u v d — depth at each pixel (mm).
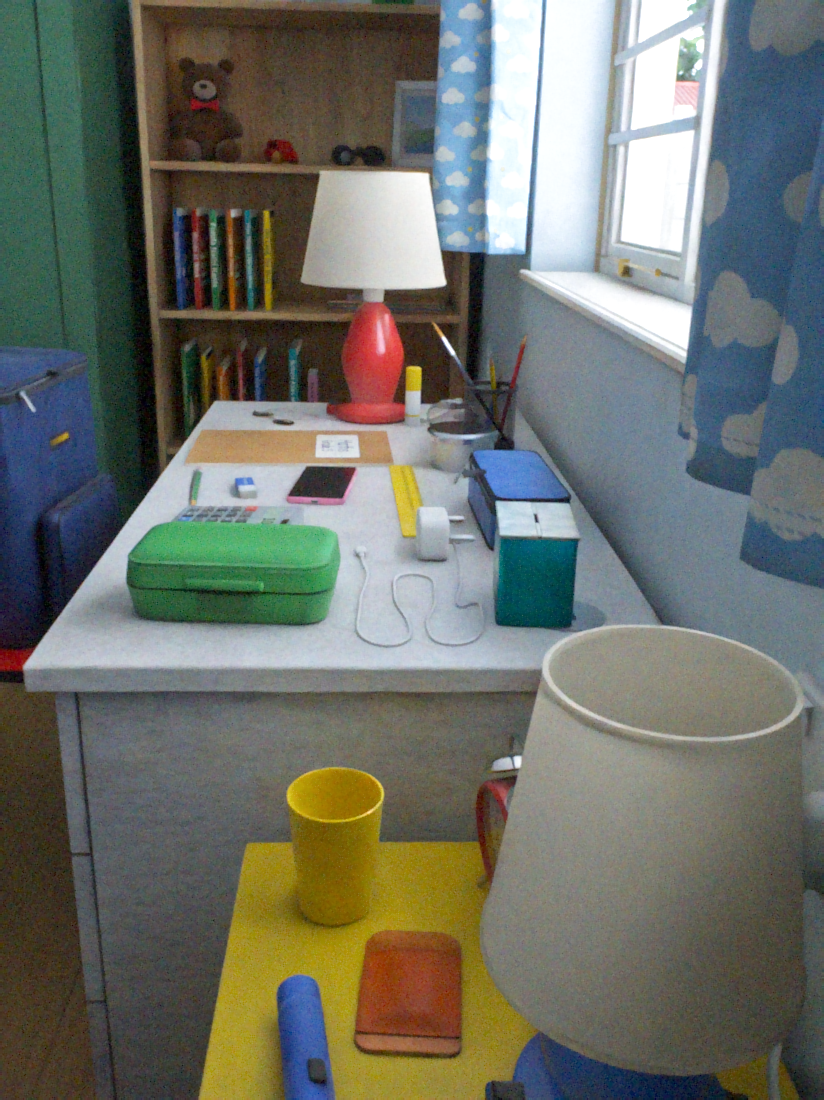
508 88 1662
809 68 312
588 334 1358
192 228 2519
